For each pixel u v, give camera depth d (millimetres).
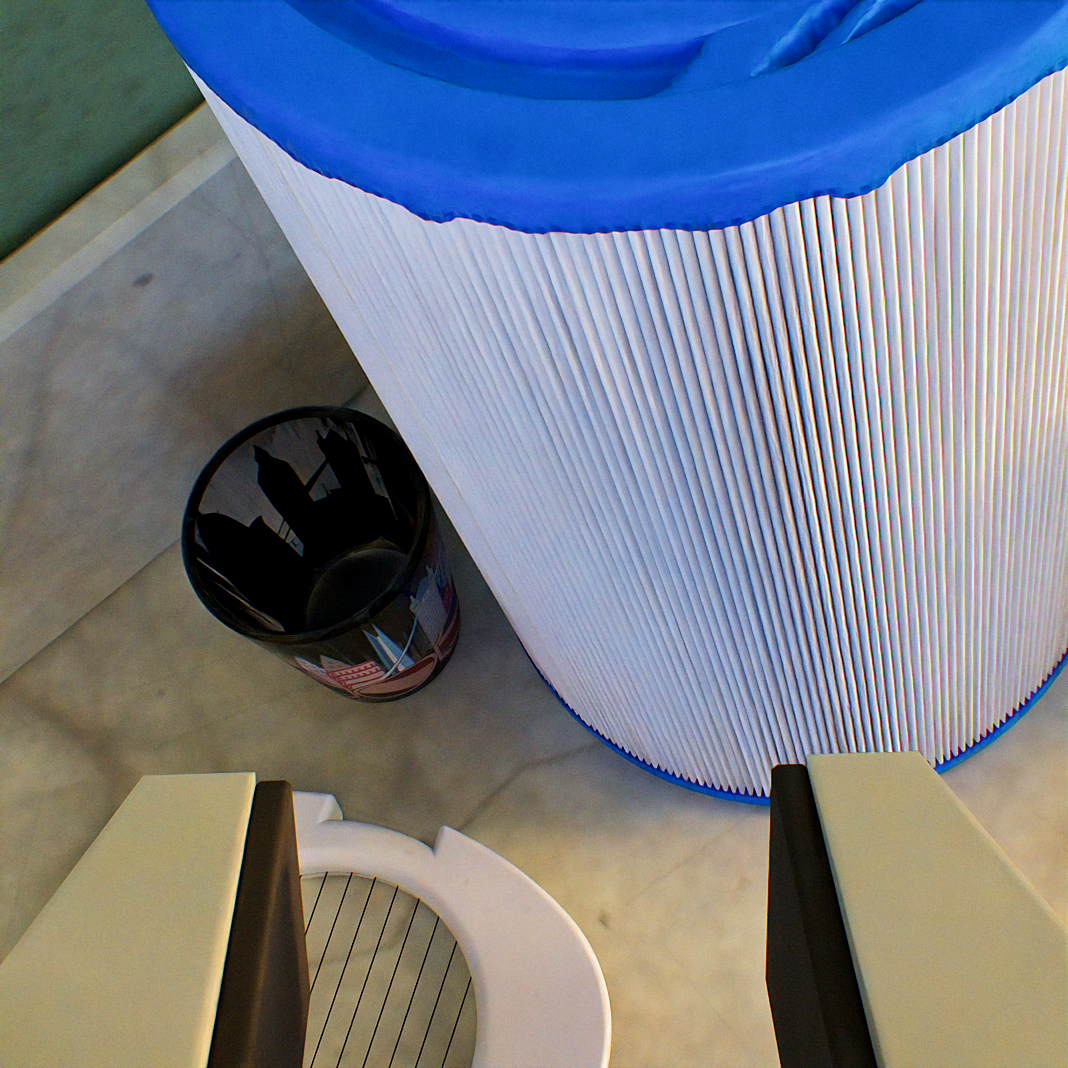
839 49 210
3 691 464
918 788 117
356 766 442
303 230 255
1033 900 107
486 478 299
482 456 290
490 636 448
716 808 425
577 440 267
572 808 431
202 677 456
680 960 415
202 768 448
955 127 210
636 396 251
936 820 114
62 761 455
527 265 227
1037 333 269
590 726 427
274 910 111
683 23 214
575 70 219
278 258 417
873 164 210
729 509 284
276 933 111
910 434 272
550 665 400
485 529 330
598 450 270
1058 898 407
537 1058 400
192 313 411
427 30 222
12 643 453
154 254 391
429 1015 420
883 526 295
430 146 214
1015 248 242
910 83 207
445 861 419
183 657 459
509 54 220
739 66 211
